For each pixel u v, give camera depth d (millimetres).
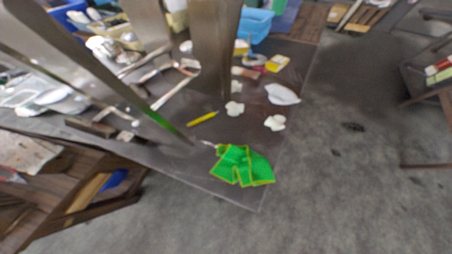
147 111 234
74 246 820
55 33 97
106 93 193
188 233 859
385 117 1392
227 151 545
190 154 561
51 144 498
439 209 941
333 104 1488
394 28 2603
